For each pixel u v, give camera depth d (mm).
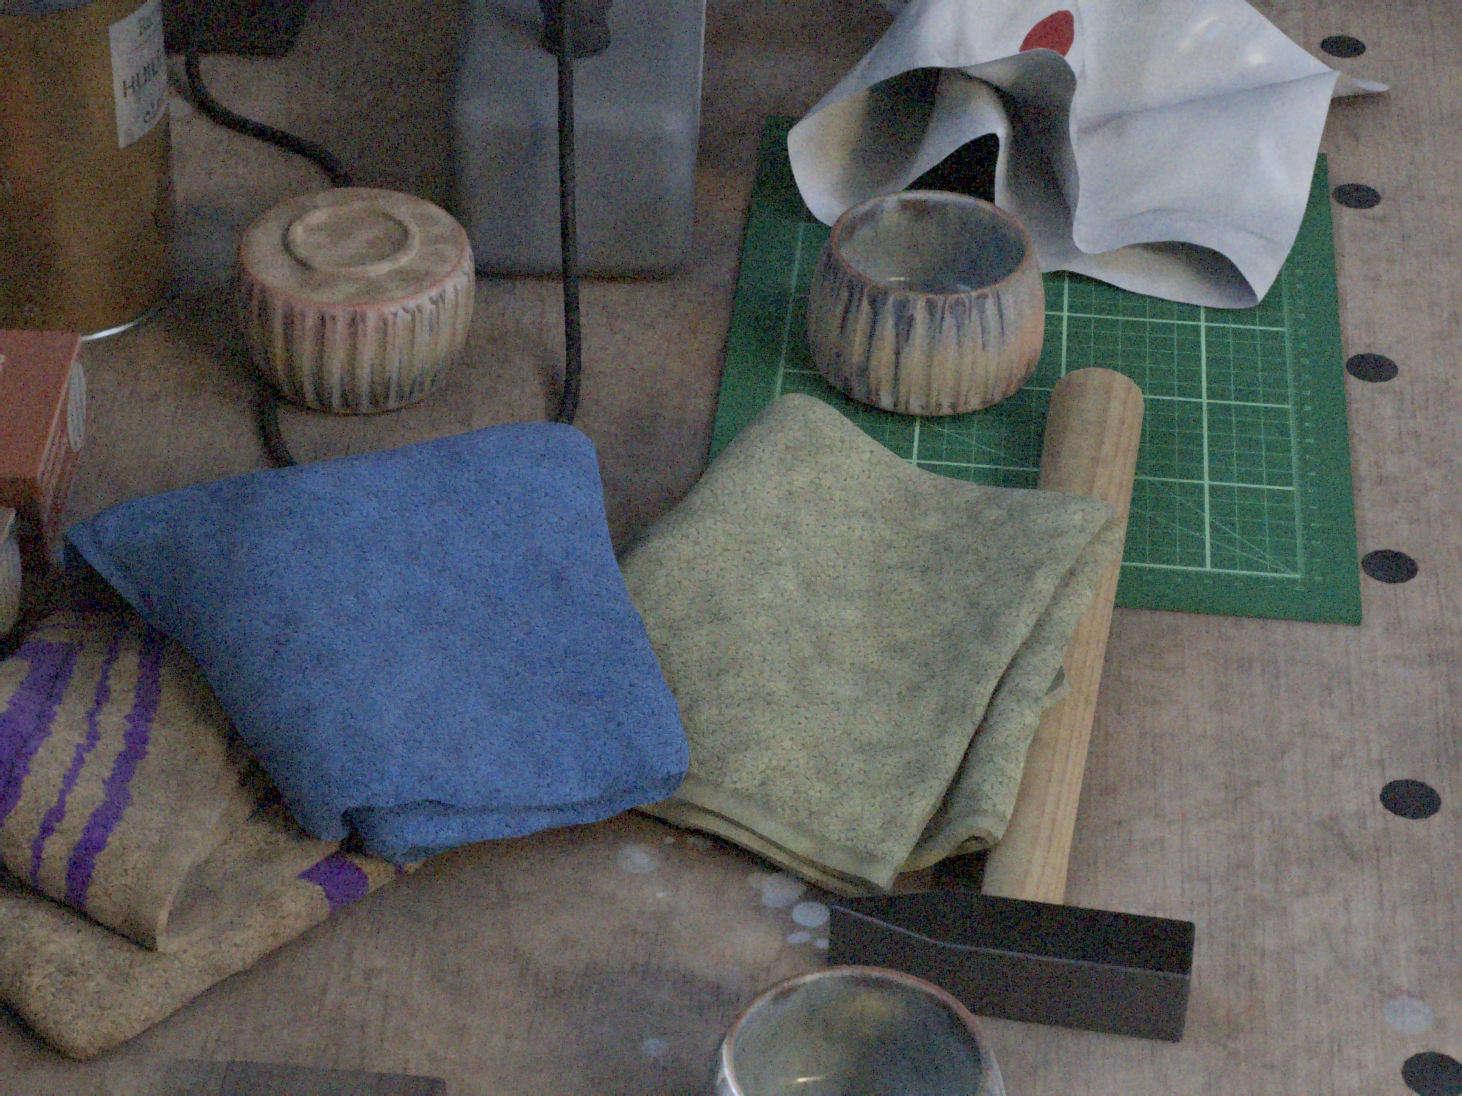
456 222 1281
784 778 1082
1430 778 1128
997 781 1074
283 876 1051
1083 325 1323
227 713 1077
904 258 1315
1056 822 1074
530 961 1052
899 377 1255
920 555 1158
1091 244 1346
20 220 1267
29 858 1025
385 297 1240
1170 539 1219
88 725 1077
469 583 1106
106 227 1279
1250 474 1251
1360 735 1144
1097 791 1119
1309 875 1090
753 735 1090
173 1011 1026
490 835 1064
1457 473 1260
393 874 1073
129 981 1016
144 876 1021
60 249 1276
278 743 1054
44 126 1246
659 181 1313
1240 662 1172
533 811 1073
